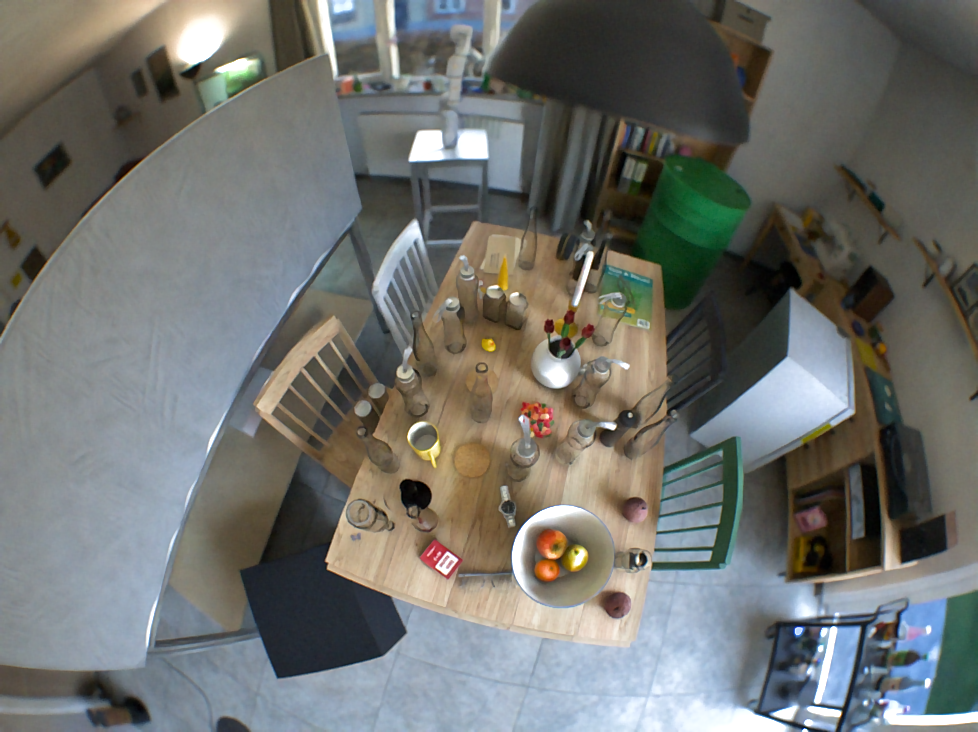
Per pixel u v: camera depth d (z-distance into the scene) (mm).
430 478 913
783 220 1817
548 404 1036
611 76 247
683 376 1228
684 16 205
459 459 938
